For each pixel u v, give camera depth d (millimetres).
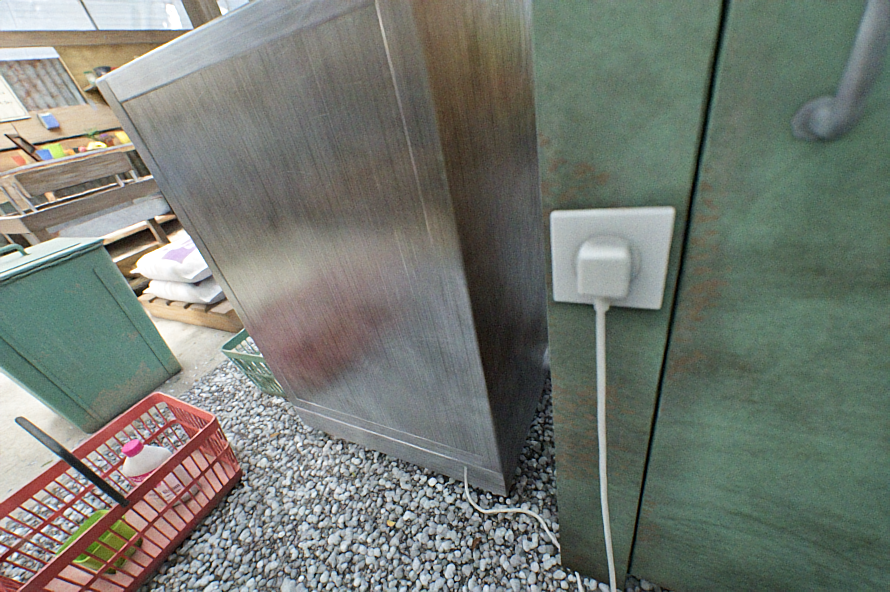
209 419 883
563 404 409
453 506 771
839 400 274
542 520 705
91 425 1216
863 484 303
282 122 453
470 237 462
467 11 401
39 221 1733
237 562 766
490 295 544
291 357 815
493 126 496
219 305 1619
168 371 1403
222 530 836
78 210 1849
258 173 525
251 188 551
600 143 250
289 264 618
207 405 1233
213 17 1073
